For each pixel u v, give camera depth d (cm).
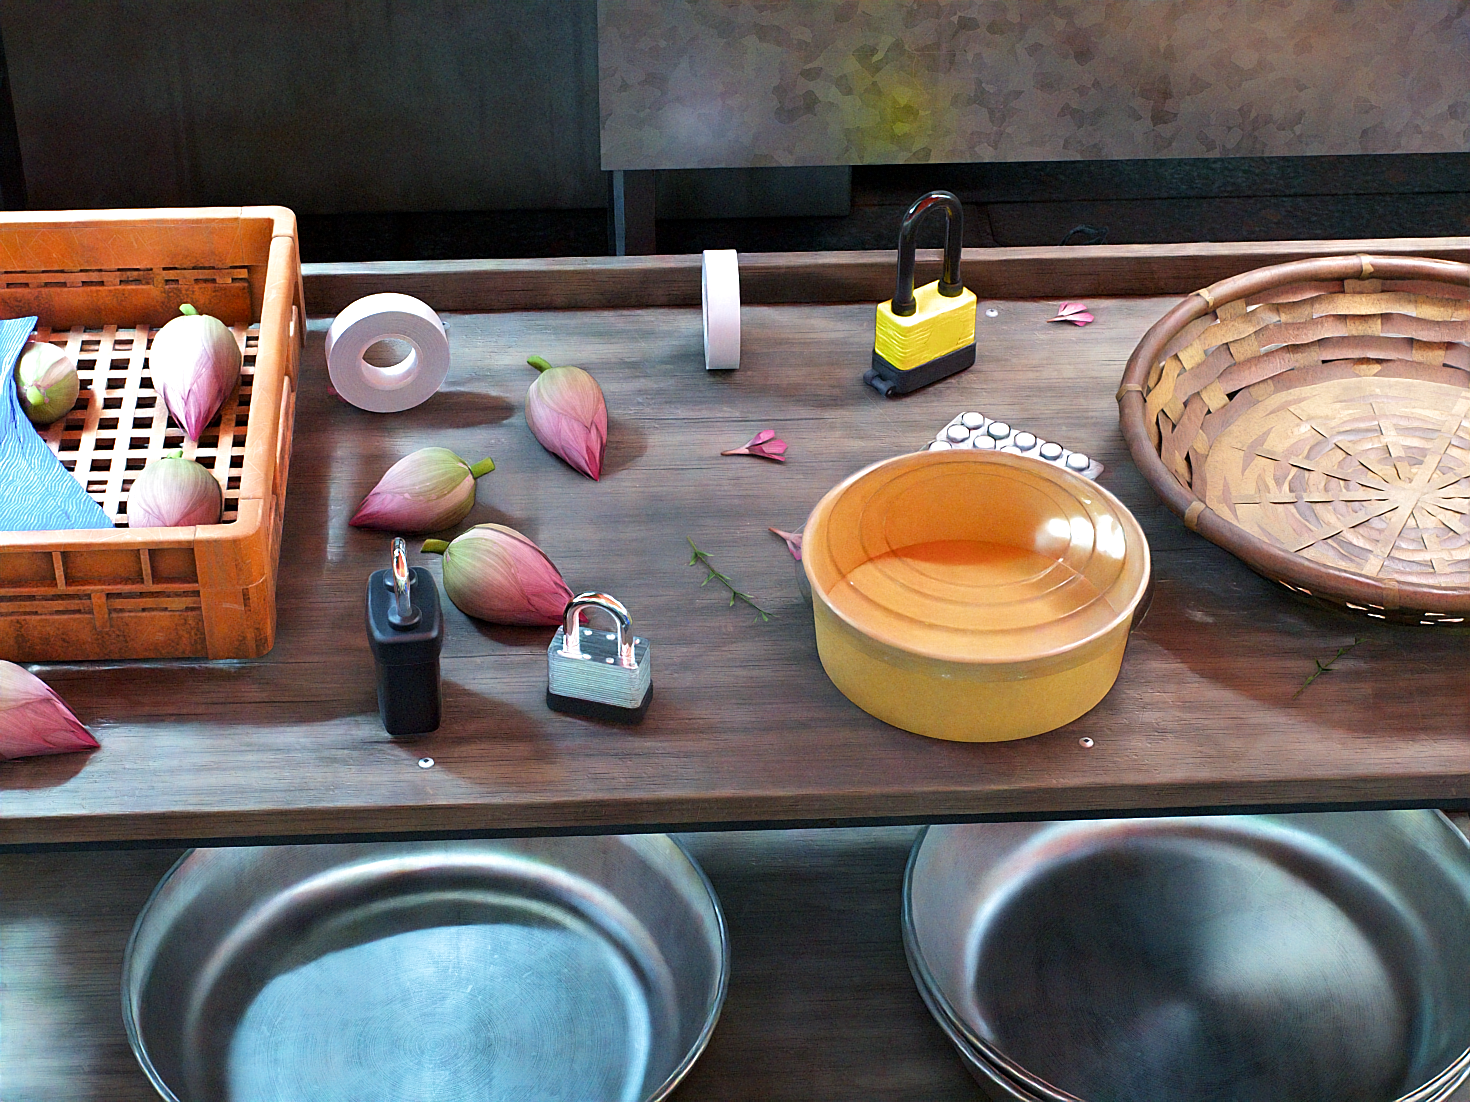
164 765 156.3
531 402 177.0
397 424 180.4
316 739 158.0
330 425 180.2
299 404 181.9
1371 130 191.0
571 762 156.7
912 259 178.6
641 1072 196.9
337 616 166.0
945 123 189.0
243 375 182.4
